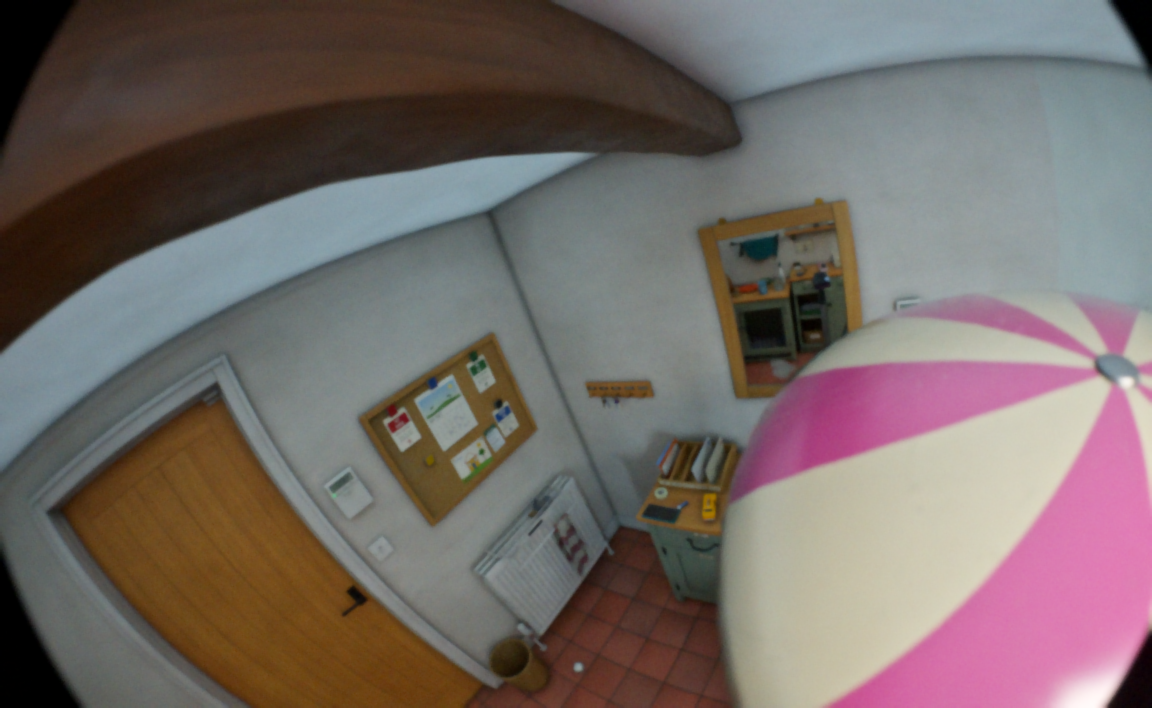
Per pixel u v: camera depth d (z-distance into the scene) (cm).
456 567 136.9
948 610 7.0
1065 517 5.1
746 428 146.5
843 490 15.5
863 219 87.1
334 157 20.0
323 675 80.8
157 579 43.6
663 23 36.2
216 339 73.9
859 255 92.7
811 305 108.2
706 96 69.5
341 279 111.0
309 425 98.4
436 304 143.8
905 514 11.7
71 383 23.2
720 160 103.9
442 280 146.5
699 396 152.7
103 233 6.7
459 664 125.7
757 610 13.6
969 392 14.0
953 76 48.8
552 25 26.3
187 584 52.7
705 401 152.1
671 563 148.5
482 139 31.5
